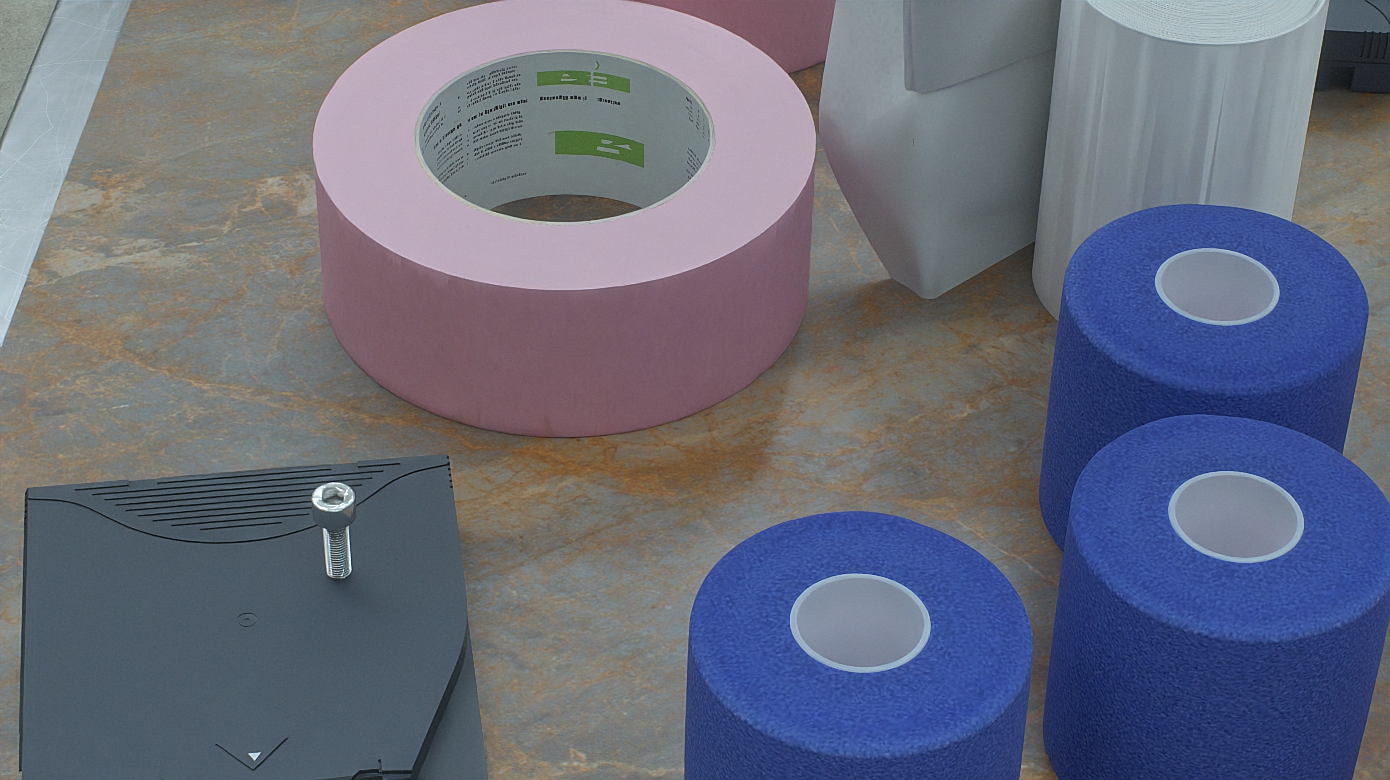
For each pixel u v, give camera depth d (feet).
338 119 2.714
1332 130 3.000
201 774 2.248
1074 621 2.248
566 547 2.539
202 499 2.471
